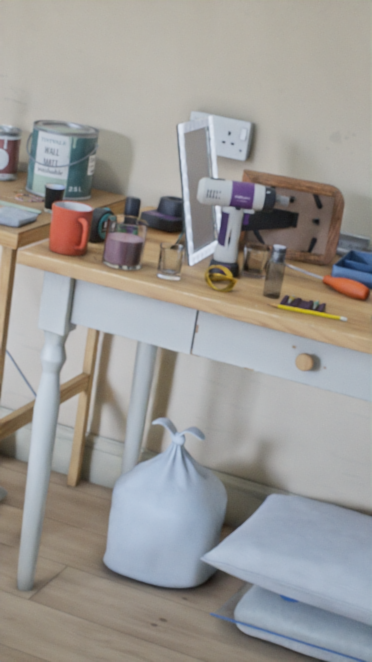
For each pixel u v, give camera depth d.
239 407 3.205
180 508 2.841
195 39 3.038
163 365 3.257
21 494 3.256
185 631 2.740
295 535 2.749
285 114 2.998
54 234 2.573
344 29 2.905
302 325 2.376
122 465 3.243
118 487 2.918
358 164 2.961
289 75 2.974
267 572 2.680
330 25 2.914
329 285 2.630
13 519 3.118
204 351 2.519
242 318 2.417
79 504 3.252
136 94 3.123
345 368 2.420
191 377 3.235
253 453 3.219
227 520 3.266
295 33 2.948
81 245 2.542
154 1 3.055
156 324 2.545
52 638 2.635
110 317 2.579
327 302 2.534
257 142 3.038
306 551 2.701
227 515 3.263
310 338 2.377
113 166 3.187
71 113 3.198
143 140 3.143
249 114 3.030
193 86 3.066
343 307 2.516
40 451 2.695
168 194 3.150
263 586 2.699
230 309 2.422
